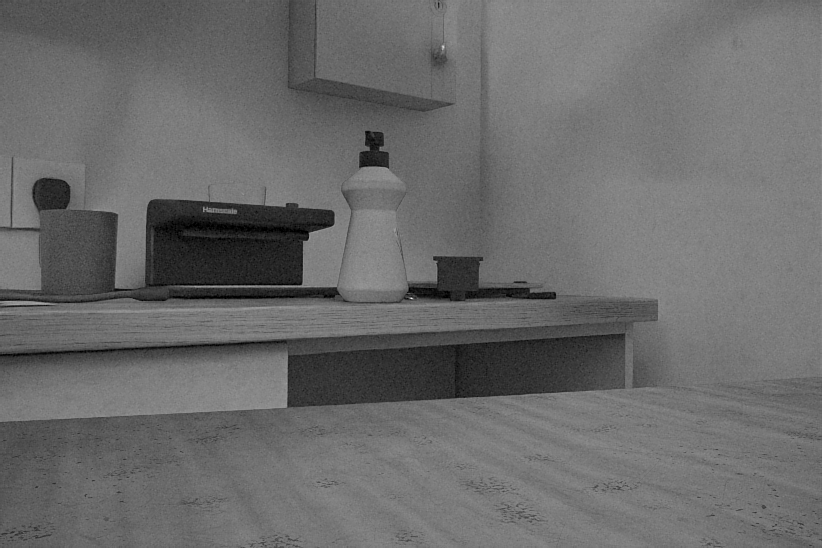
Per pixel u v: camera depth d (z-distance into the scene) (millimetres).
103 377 597
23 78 916
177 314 614
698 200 1041
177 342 614
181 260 894
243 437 309
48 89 934
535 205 1274
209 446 292
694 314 1044
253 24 1104
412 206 1285
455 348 1309
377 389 1208
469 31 1363
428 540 193
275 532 197
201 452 283
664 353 1080
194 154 1051
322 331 697
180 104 1038
